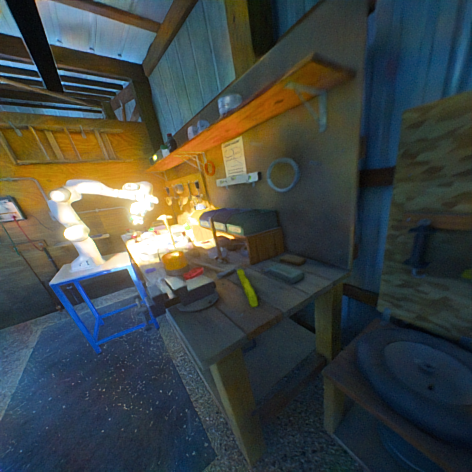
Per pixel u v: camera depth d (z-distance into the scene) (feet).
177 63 5.087
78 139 6.125
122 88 9.362
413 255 2.144
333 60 1.913
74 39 5.353
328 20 1.830
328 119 2.147
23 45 5.039
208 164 4.540
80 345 5.047
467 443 1.475
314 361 3.268
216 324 1.869
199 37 4.107
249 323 1.830
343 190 2.304
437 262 2.195
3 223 5.624
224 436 2.869
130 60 6.479
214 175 4.509
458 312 2.213
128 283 7.951
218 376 1.811
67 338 5.371
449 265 2.122
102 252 7.186
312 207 2.730
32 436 3.136
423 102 1.962
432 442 1.604
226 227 3.462
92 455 2.815
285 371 3.102
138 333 5.251
